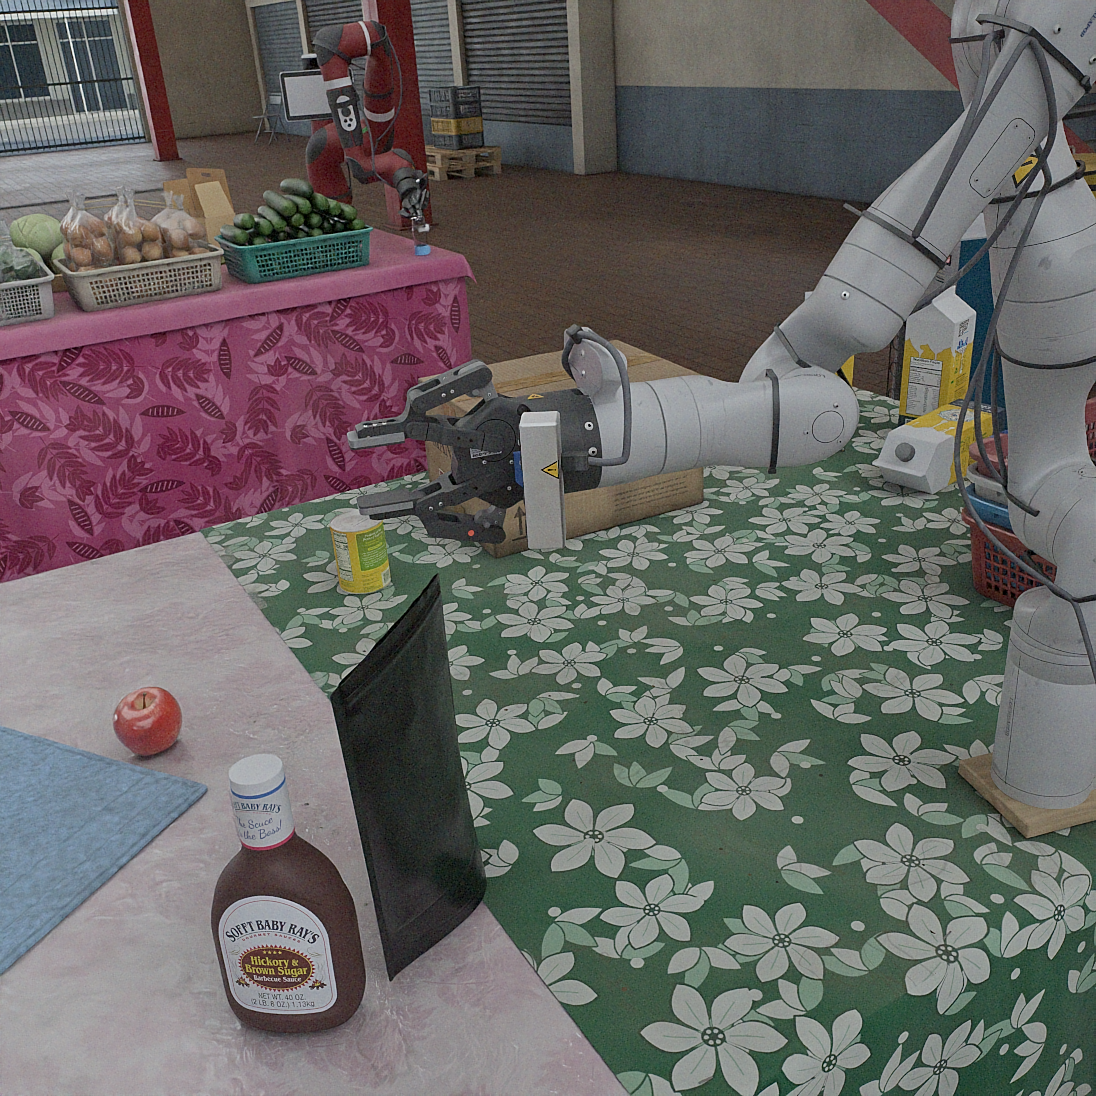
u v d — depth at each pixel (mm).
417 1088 829
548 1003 894
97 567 1710
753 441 788
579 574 1584
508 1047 857
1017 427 934
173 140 16892
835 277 789
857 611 1439
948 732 1189
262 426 3357
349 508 1858
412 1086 831
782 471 1890
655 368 1739
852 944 928
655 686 1306
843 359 843
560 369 1766
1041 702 999
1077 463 959
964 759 1117
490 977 922
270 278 3284
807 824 1068
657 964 921
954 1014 922
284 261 3284
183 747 1253
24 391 2976
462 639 1434
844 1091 872
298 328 3312
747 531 1681
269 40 20147
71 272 2990
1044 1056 1021
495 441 754
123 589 1633
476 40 13578
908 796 1096
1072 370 860
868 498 1766
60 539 3141
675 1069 828
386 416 3559
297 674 1383
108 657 1451
